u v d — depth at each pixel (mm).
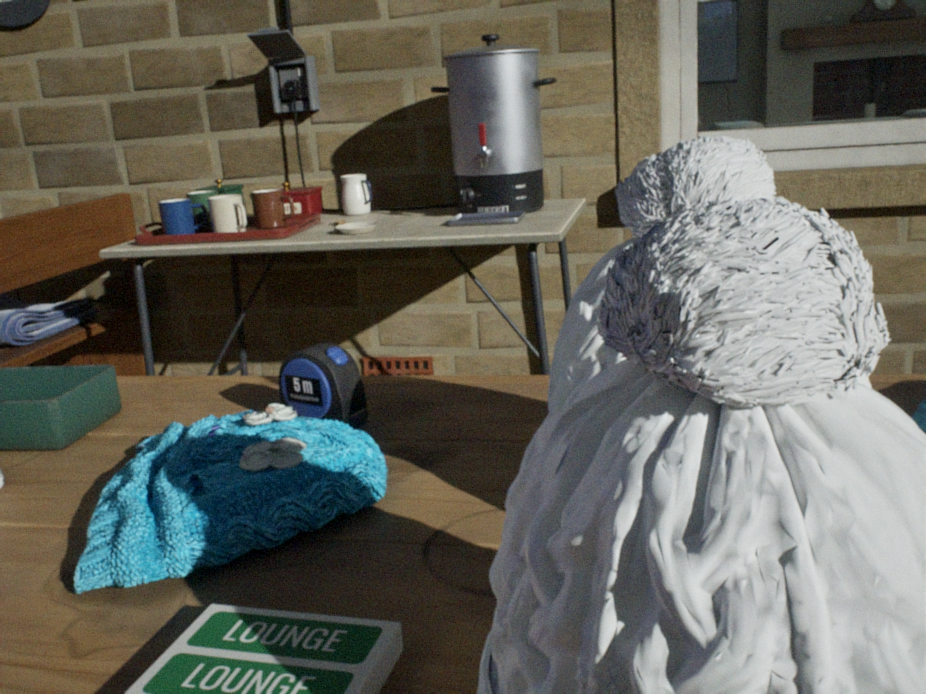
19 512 630
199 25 2604
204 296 2847
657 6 2316
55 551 568
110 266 2891
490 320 2659
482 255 2611
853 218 2360
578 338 528
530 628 282
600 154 2457
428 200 2597
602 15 2357
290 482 565
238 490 550
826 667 217
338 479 563
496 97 2132
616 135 2435
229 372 2688
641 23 2335
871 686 217
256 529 526
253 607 487
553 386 554
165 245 2160
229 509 542
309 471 575
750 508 230
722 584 231
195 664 414
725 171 482
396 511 588
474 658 429
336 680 394
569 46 2397
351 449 603
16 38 2741
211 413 807
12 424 740
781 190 2335
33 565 552
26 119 2809
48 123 2796
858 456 239
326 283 2741
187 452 627
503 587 309
